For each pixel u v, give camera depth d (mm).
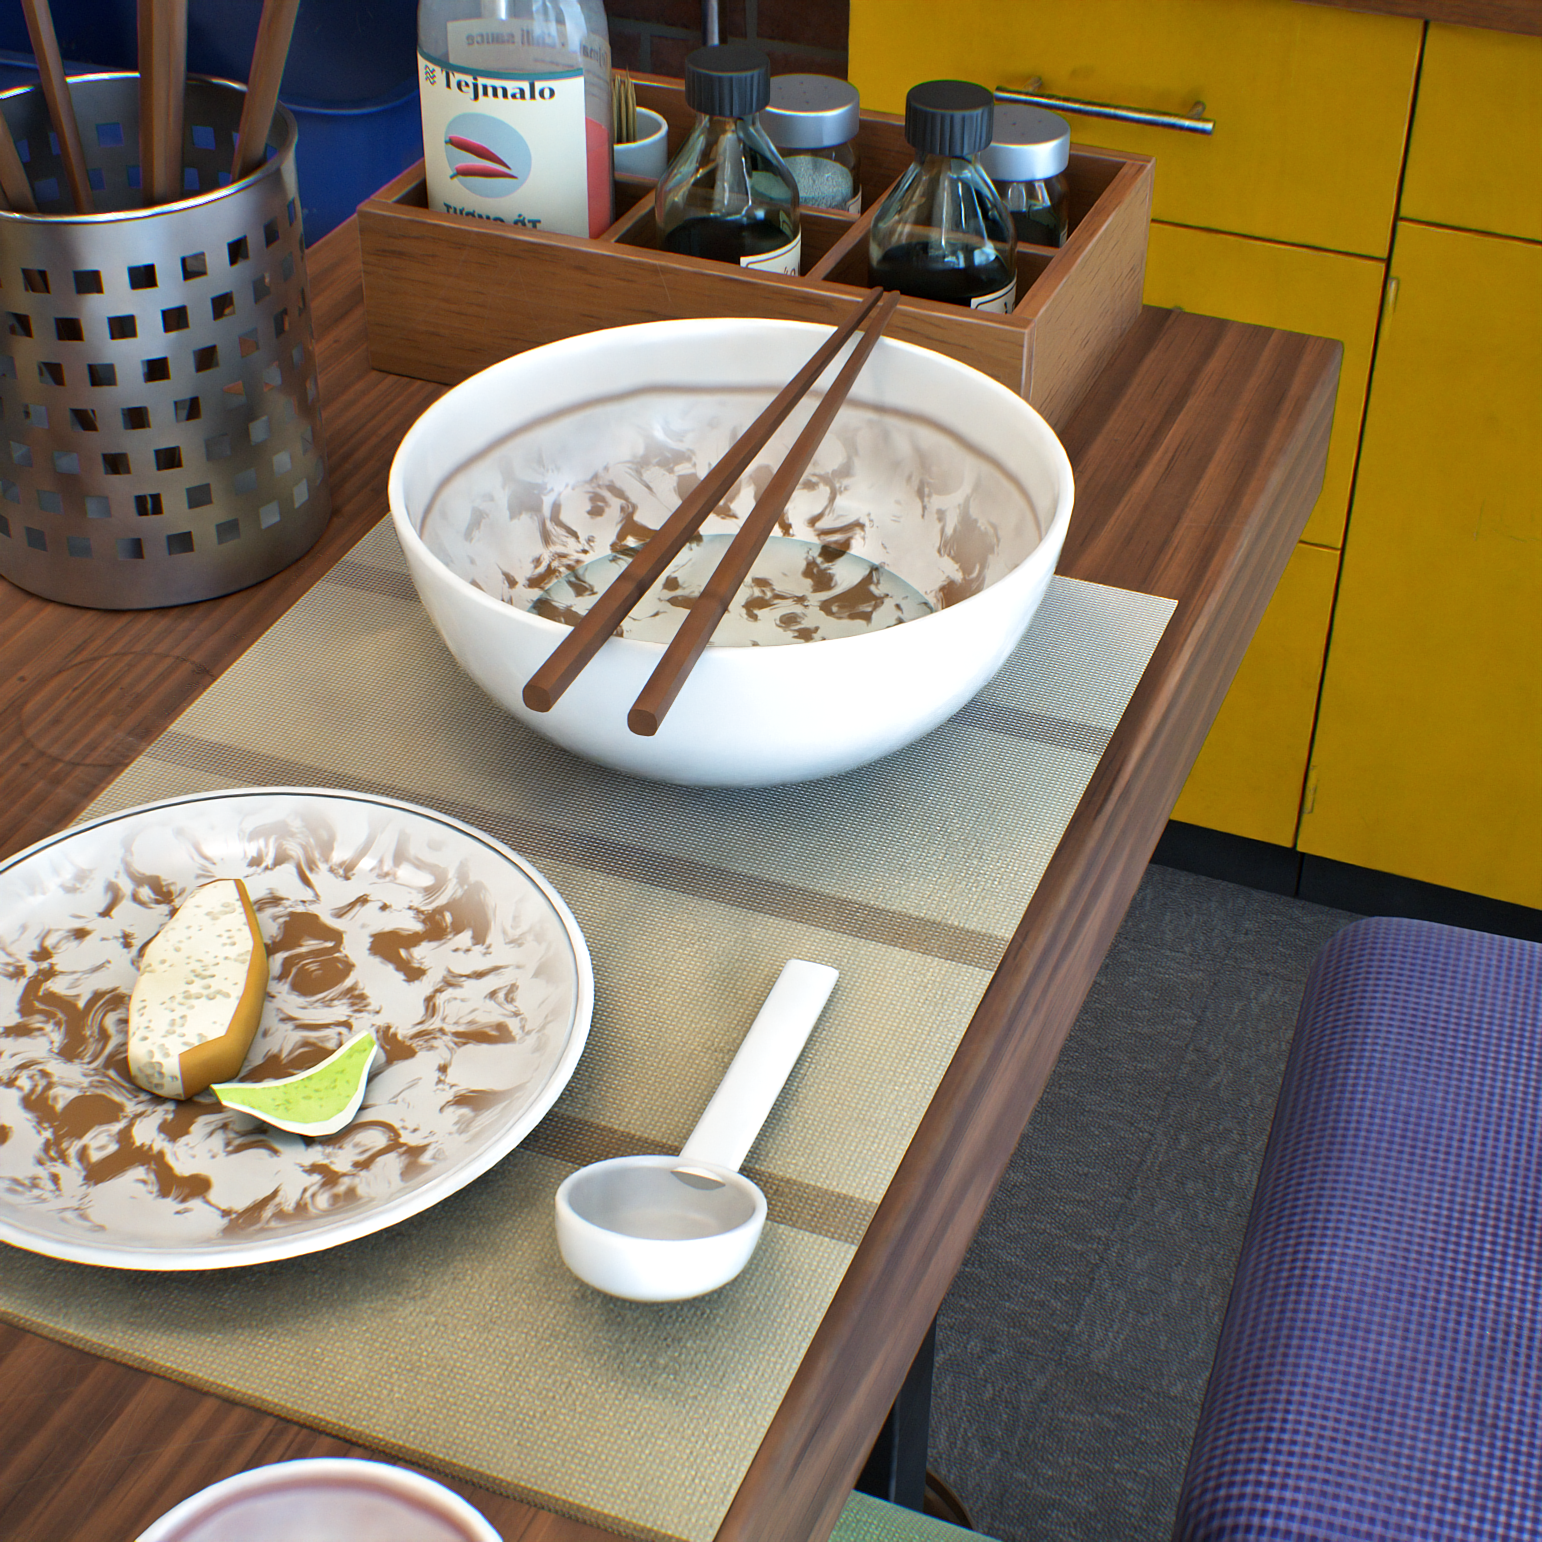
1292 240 1917
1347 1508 875
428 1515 475
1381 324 1922
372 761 702
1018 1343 1901
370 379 891
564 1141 581
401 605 768
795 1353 531
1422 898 2284
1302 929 2303
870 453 757
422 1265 550
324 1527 480
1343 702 2122
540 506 745
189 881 645
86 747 708
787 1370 527
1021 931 646
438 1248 554
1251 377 899
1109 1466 1808
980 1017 619
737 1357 530
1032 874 664
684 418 763
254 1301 541
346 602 769
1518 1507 870
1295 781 2183
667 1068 602
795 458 673
